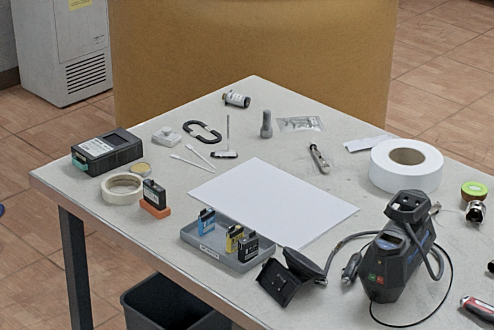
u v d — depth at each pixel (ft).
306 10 8.172
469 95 13.379
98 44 12.743
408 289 5.245
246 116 7.093
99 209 5.917
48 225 10.275
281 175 6.302
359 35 8.595
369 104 9.222
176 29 8.347
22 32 12.622
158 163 6.442
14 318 8.878
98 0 12.439
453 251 5.577
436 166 6.128
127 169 6.363
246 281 5.284
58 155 11.649
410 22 15.876
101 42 12.771
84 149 6.298
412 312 5.066
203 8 8.162
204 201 5.998
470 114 12.845
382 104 9.570
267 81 7.655
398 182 6.074
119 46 9.122
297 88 8.533
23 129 12.240
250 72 8.379
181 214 5.882
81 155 6.264
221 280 5.289
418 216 5.039
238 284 5.259
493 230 5.782
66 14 12.123
